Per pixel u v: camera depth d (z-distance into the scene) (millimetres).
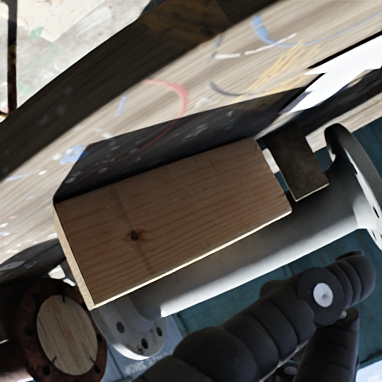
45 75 1277
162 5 170
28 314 526
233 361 74
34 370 477
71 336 582
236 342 78
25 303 532
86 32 1167
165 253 288
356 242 2819
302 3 160
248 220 324
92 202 281
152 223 293
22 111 195
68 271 598
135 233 285
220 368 73
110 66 178
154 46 171
